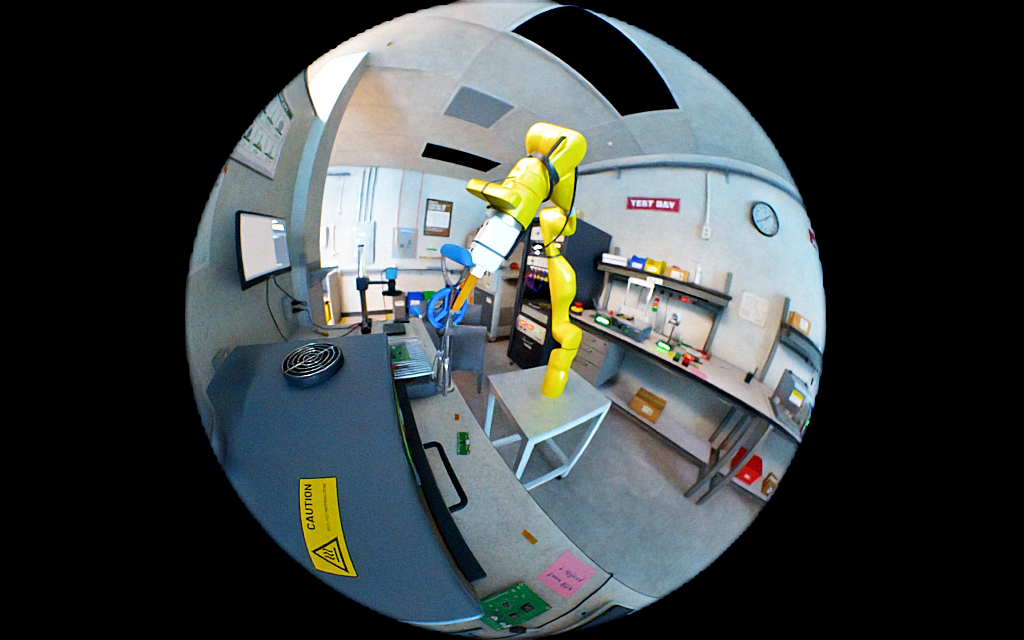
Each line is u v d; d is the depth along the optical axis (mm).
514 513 255
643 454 1173
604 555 482
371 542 55
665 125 758
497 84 826
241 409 75
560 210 453
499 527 226
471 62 574
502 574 138
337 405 159
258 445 63
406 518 83
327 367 190
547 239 556
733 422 836
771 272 572
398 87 721
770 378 579
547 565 154
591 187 1967
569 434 1428
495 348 2764
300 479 69
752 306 775
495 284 2553
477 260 272
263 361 160
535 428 616
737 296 894
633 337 1217
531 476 1051
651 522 604
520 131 1505
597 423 807
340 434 129
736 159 519
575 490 944
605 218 1905
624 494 864
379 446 134
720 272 1006
